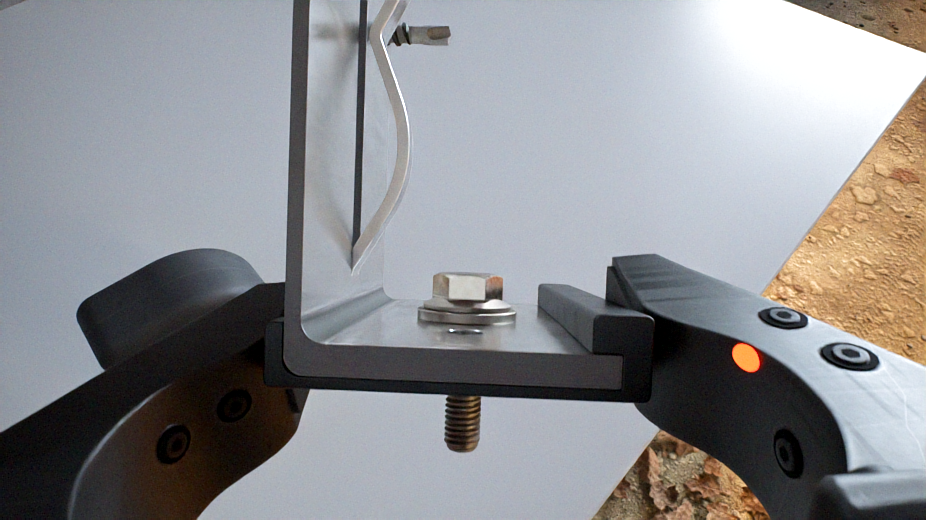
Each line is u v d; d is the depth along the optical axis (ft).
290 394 0.320
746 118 1.526
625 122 1.523
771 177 1.397
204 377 0.274
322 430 1.038
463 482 0.981
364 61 0.407
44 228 1.331
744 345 0.254
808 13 1.820
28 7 1.902
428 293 1.210
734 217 1.323
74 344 1.149
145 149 1.486
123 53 1.740
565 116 1.541
